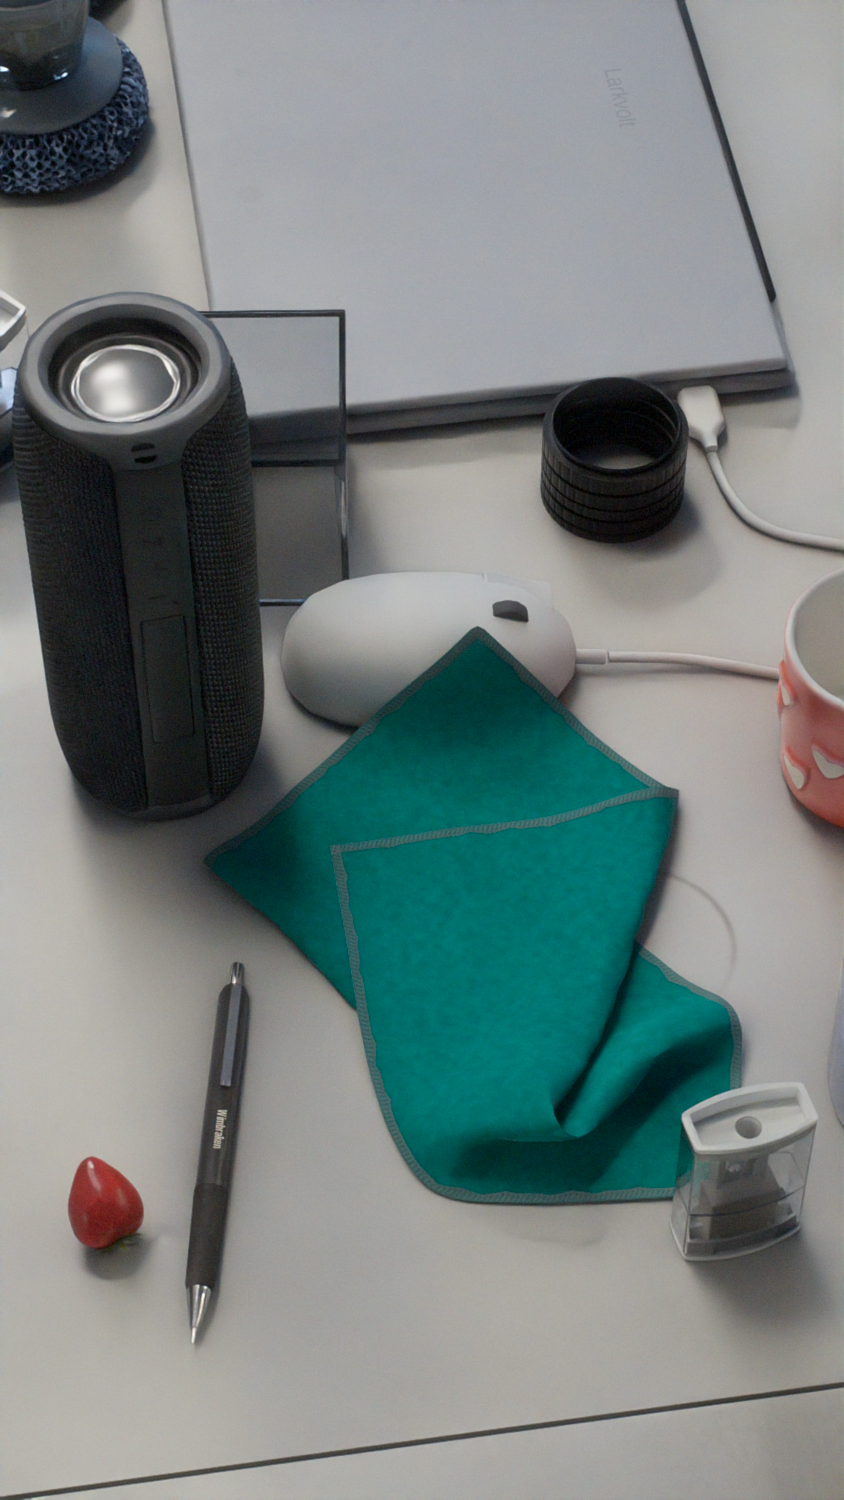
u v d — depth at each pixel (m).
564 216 1.308
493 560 1.216
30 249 1.322
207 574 1.045
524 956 1.097
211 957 1.104
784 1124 0.993
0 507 1.233
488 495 1.237
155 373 1.021
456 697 1.148
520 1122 1.033
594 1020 1.072
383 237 1.300
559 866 1.121
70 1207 1.021
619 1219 1.040
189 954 1.104
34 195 1.343
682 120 1.344
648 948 1.106
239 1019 1.077
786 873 1.126
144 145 1.362
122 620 1.050
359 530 1.226
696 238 1.300
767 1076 1.074
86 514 1.014
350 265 1.290
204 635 1.066
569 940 1.098
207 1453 0.989
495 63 1.367
